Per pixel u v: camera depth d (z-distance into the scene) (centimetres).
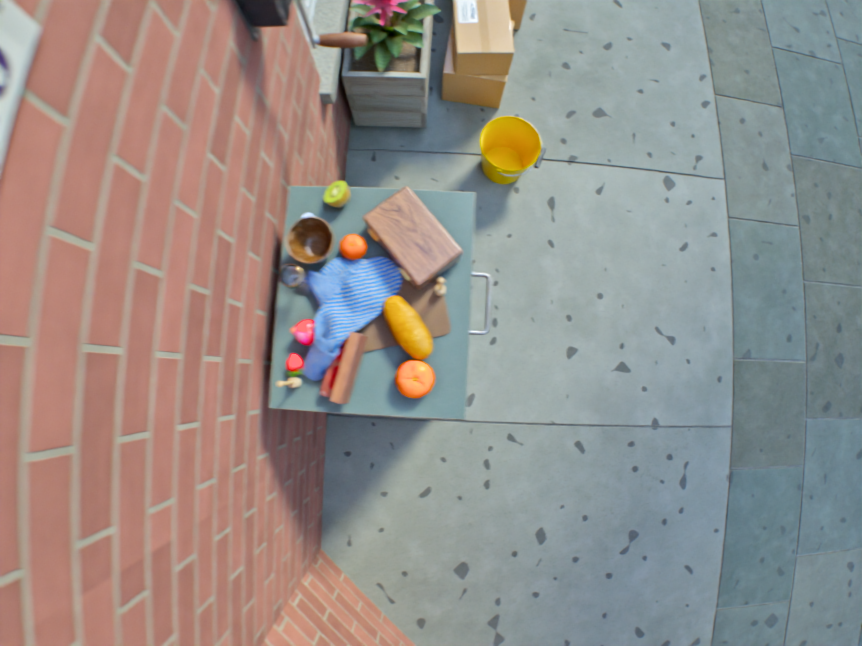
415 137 189.5
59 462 41.6
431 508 174.1
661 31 196.3
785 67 195.3
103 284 48.5
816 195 188.1
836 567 170.0
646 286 183.1
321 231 97.8
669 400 178.3
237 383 90.2
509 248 184.6
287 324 97.7
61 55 37.4
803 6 200.0
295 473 134.9
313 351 92.2
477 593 170.5
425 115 174.8
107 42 43.6
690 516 173.3
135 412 55.8
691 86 193.1
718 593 169.9
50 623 38.0
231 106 77.8
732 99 192.8
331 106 153.6
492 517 173.7
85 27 39.8
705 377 179.2
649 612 169.1
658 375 179.3
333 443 176.6
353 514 173.8
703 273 183.8
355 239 95.9
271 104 97.4
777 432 176.7
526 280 183.2
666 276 183.6
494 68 167.2
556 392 178.7
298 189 100.8
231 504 87.5
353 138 189.5
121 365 52.7
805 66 195.7
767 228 186.2
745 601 169.0
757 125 191.5
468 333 97.6
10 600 33.4
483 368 179.6
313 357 92.4
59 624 39.2
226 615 82.9
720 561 171.2
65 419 42.8
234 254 85.6
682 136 190.3
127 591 52.0
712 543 172.0
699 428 177.1
